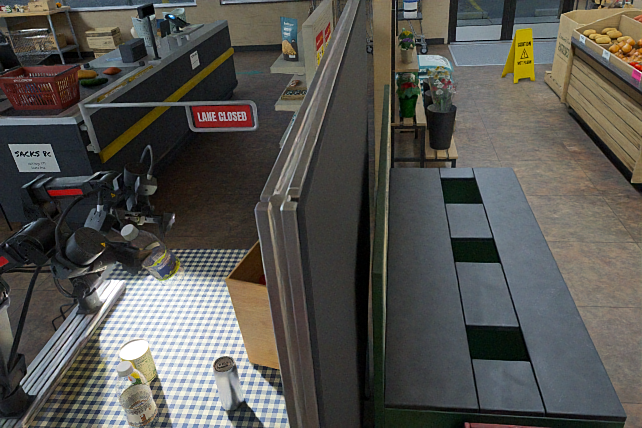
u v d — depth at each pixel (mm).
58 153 3240
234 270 1271
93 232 969
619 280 2782
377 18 2992
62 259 942
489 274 1385
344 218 676
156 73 4152
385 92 1754
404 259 1469
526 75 6007
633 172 3491
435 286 1354
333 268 532
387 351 1163
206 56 5251
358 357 1008
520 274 1377
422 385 1073
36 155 3267
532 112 5129
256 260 1377
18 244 936
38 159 3281
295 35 2813
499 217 1637
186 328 1538
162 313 1605
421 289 1347
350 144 795
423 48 7463
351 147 818
